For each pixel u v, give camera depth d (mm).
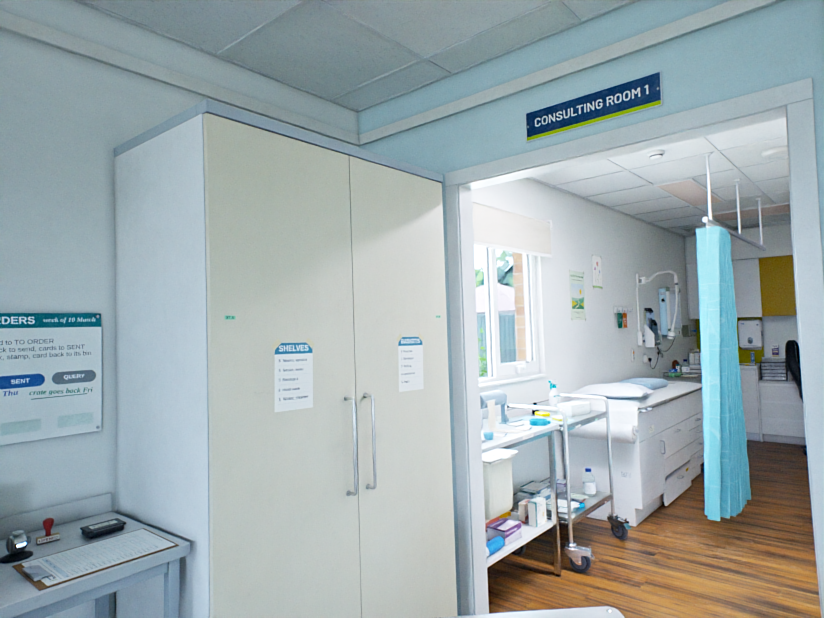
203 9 1985
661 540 3834
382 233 2126
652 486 4268
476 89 2447
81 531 1709
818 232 1660
